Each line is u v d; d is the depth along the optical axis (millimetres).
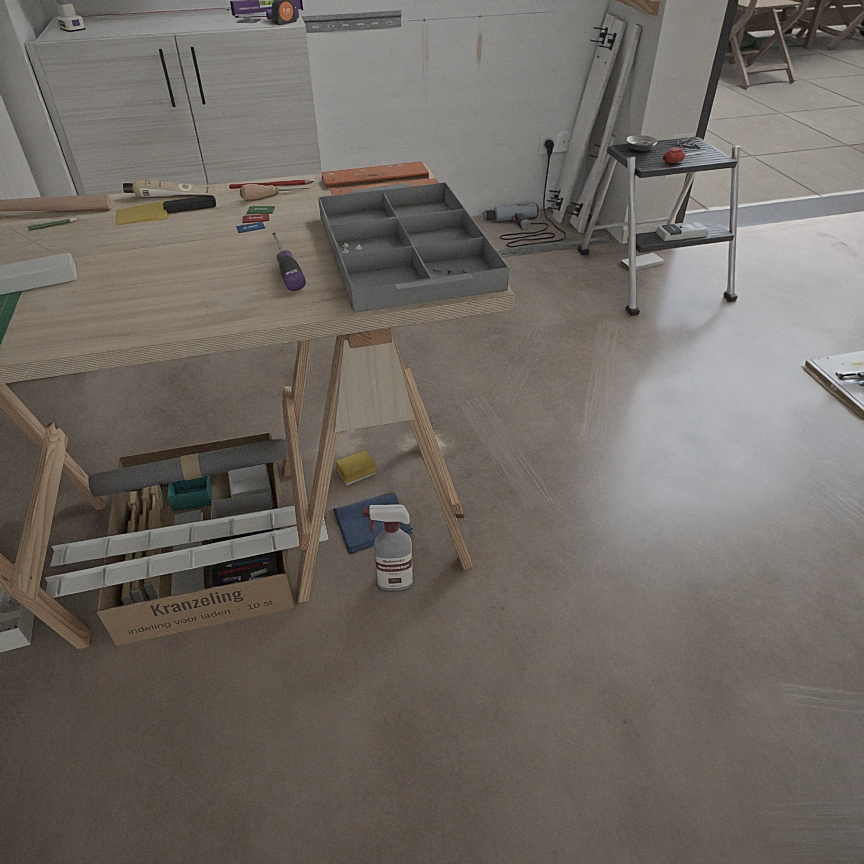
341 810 1234
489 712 1368
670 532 1712
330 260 1171
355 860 1174
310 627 1519
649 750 1308
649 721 1351
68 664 1458
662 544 1684
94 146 2207
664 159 2335
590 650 1469
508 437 1987
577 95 2885
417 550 1679
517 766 1289
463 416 2061
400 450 1951
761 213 3108
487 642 1486
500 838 1197
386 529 1461
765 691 1395
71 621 1456
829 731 1331
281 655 1468
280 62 2181
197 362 2288
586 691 1399
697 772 1277
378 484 1850
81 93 2105
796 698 1383
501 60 2721
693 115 2619
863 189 3310
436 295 1059
